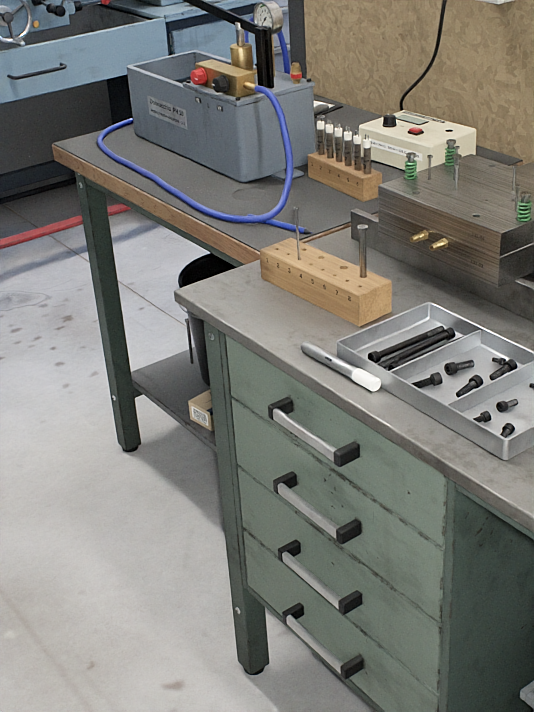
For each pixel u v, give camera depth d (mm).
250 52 1968
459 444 1199
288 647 2018
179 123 2080
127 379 2521
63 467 2581
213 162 2024
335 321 1473
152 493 2468
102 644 2054
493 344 1364
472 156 1641
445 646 1358
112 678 1977
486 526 1295
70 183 4001
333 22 2353
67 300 3386
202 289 1587
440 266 1558
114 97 4028
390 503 1349
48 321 3266
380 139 1986
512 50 1958
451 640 1349
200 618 2100
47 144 4199
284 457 1544
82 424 2744
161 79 2081
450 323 1421
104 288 2382
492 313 1466
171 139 2130
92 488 2499
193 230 1855
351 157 1882
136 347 3088
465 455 1180
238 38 1959
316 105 2358
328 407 1394
